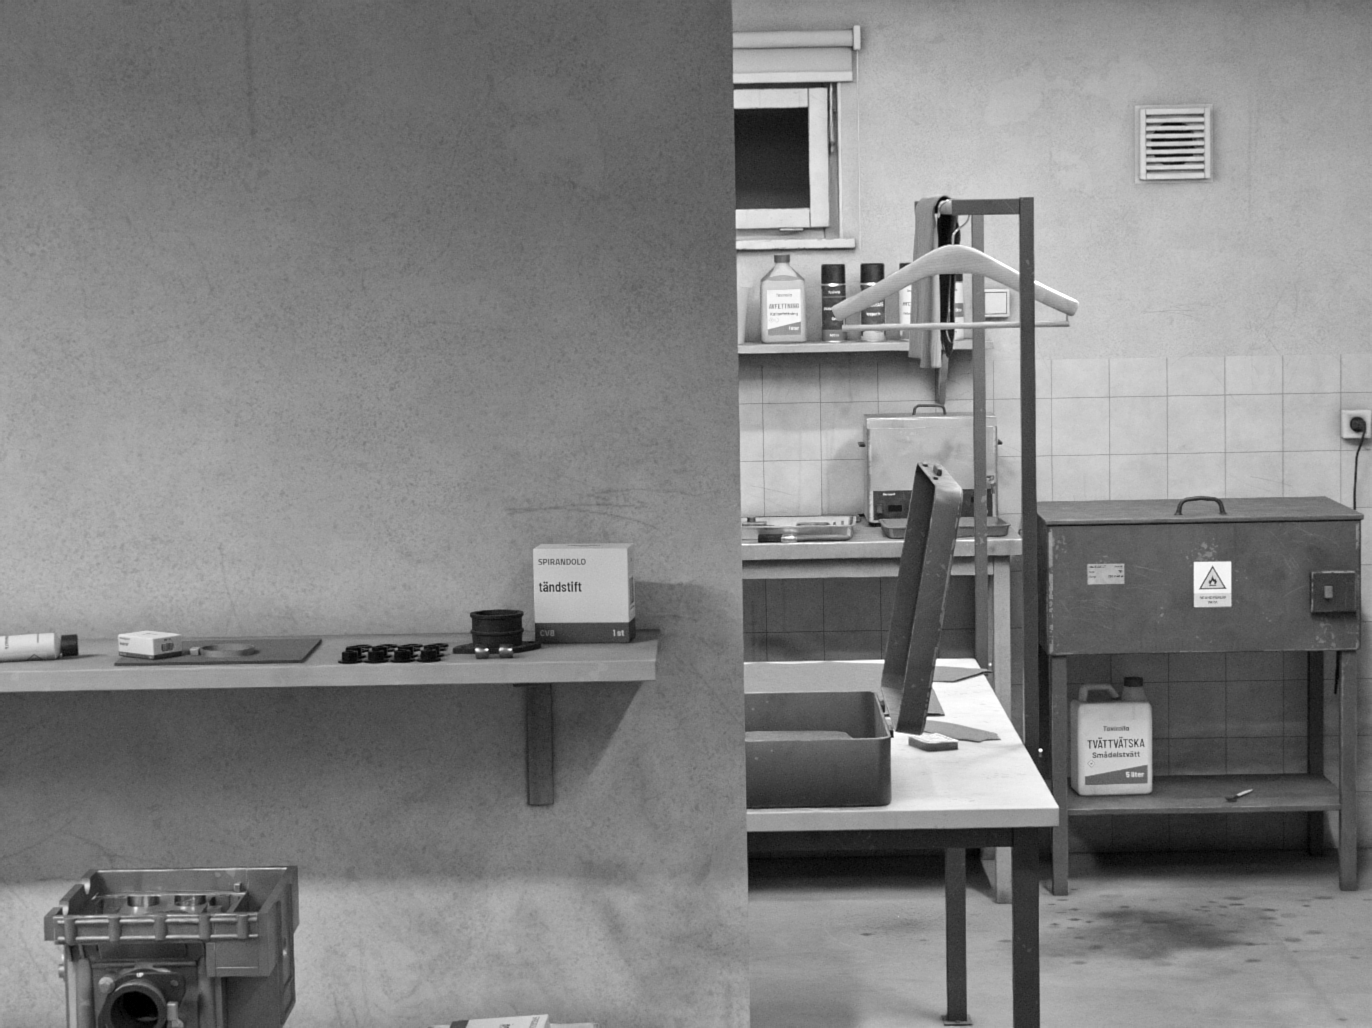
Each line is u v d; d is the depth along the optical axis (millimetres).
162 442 3054
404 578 3065
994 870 8108
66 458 3057
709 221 3029
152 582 3068
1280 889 7820
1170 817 8295
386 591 3066
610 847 3089
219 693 3078
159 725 3081
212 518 3061
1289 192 8135
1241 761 8279
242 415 3051
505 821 3087
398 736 3080
